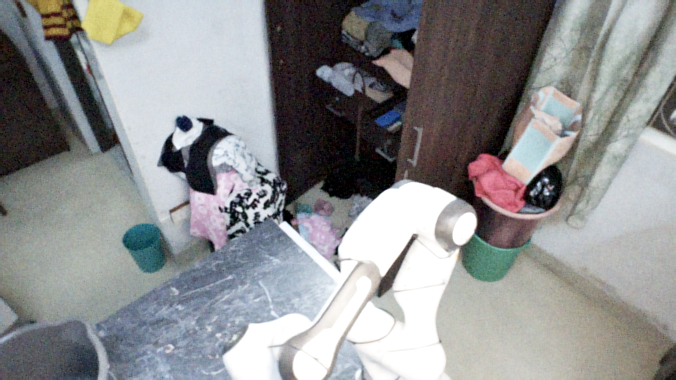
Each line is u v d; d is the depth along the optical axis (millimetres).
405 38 2342
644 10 1691
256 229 1773
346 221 2972
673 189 2002
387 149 2232
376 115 2329
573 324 2512
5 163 3096
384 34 2333
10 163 3118
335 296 848
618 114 2003
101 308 2515
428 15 1413
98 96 3241
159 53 1908
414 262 1069
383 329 1082
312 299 1572
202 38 2001
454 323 2501
